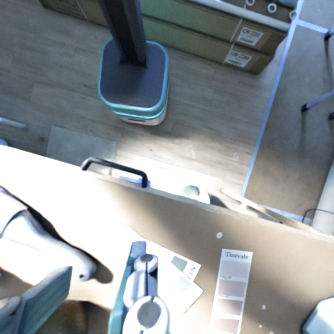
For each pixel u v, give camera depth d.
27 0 0.841
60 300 0.066
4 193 0.143
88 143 0.886
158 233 0.155
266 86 0.897
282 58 0.888
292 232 0.159
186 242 0.156
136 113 0.678
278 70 0.892
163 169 0.911
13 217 0.135
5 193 0.143
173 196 0.169
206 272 0.158
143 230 0.154
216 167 0.918
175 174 0.915
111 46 0.616
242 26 0.654
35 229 0.139
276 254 0.159
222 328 0.161
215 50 0.801
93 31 0.858
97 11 0.771
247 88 0.895
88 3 0.741
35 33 0.852
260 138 0.912
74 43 0.859
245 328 0.163
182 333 0.162
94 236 0.153
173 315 0.160
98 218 0.152
